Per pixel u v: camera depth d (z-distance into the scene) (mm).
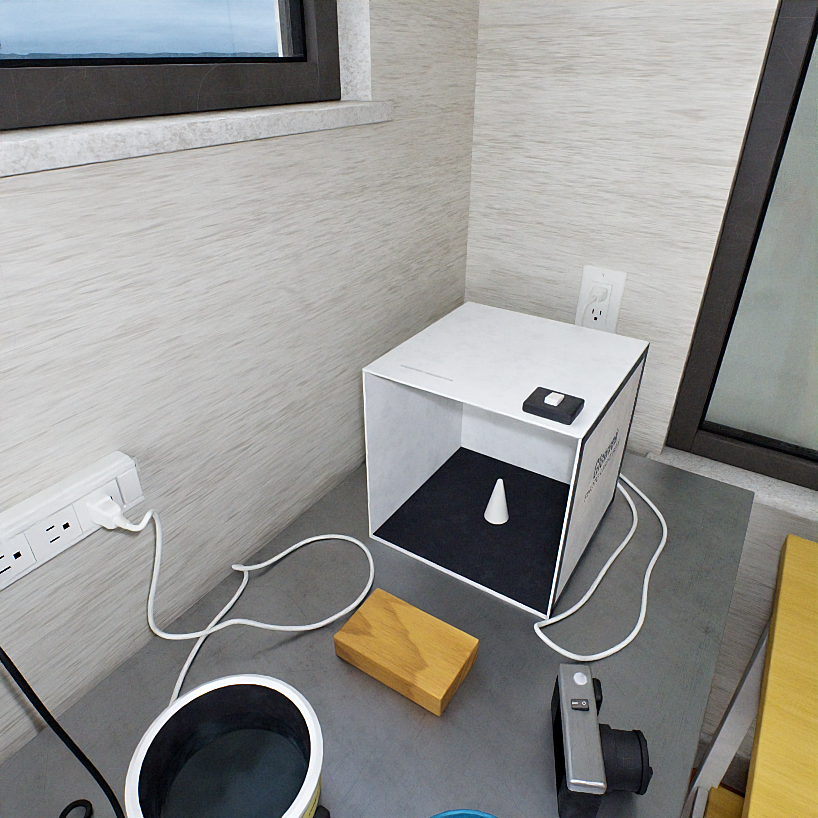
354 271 803
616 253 926
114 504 516
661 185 850
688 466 1003
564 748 487
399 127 797
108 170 483
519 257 1018
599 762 470
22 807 495
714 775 1052
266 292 675
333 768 527
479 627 660
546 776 522
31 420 487
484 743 547
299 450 812
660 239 882
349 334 835
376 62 721
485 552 754
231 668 613
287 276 696
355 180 751
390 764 530
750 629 1084
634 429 1039
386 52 732
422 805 501
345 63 731
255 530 779
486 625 662
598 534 789
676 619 669
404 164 831
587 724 497
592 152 881
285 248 681
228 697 504
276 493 795
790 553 813
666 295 912
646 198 868
